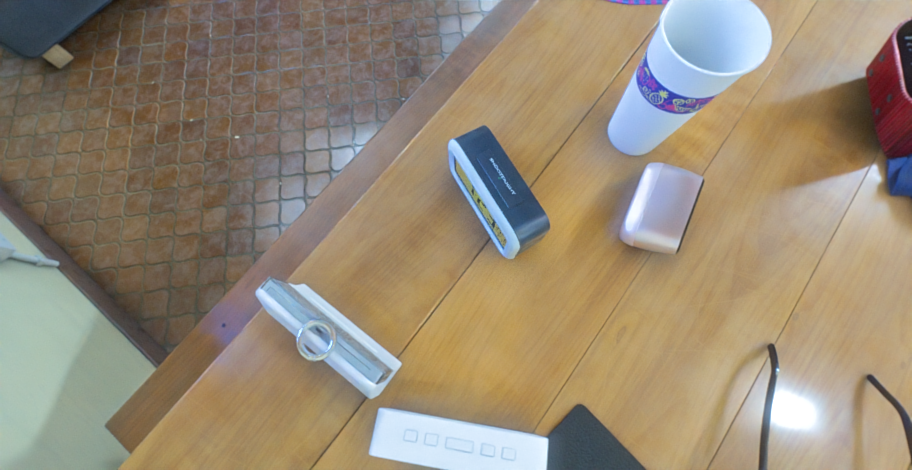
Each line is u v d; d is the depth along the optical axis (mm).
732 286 441
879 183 473
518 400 411
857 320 430
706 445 398
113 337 1035
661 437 400
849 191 471
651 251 453
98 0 1369
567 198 472
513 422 405
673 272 446
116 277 1208
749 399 409
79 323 985
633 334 428
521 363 421
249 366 422
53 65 1421
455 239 459
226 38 1447
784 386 412
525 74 520
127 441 672
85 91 1389
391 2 1487
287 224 1250
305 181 1290
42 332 866
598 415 406
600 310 435
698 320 431
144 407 686
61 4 1295
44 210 1269
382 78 1394
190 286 1198
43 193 1285
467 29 1449
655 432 401
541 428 403
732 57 372
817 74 516
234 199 1273
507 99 510
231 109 1366
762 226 460
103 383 864
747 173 478
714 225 461
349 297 442
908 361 418
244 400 413
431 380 417
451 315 435
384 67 1406
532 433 403
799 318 431
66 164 1313
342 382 417
